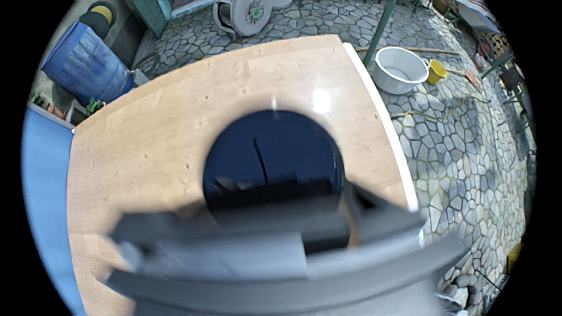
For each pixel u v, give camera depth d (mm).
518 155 1064
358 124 429
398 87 1227
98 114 518
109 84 941
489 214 978
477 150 1162
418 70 1248
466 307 731
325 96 454
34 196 260
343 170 80
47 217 302
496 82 1385
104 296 326
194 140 445
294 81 472
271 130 75
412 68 1296
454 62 1471
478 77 1397
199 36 1714
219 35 1681
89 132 500
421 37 1578
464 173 1128
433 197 1110
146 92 510
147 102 497
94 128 501
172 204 77
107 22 844
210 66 510
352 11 1713
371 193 76
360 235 60
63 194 421
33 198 253
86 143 487
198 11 1899
